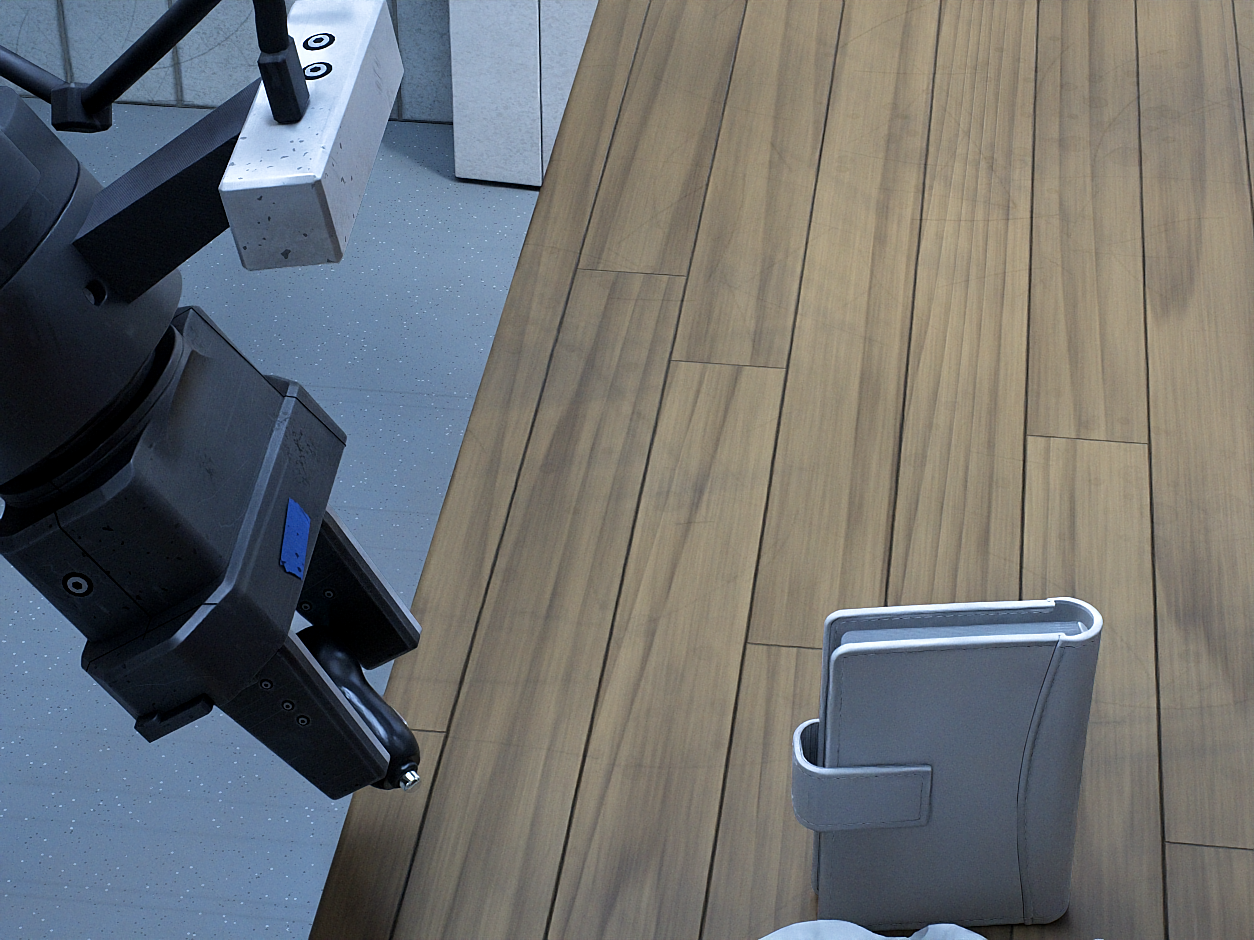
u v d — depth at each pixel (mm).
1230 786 892
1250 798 887
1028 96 1263
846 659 779
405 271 2867
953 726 796
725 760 902
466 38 2907
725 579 978
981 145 1227
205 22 3084
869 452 1040
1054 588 974
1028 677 787
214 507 758
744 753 904
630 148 1225
